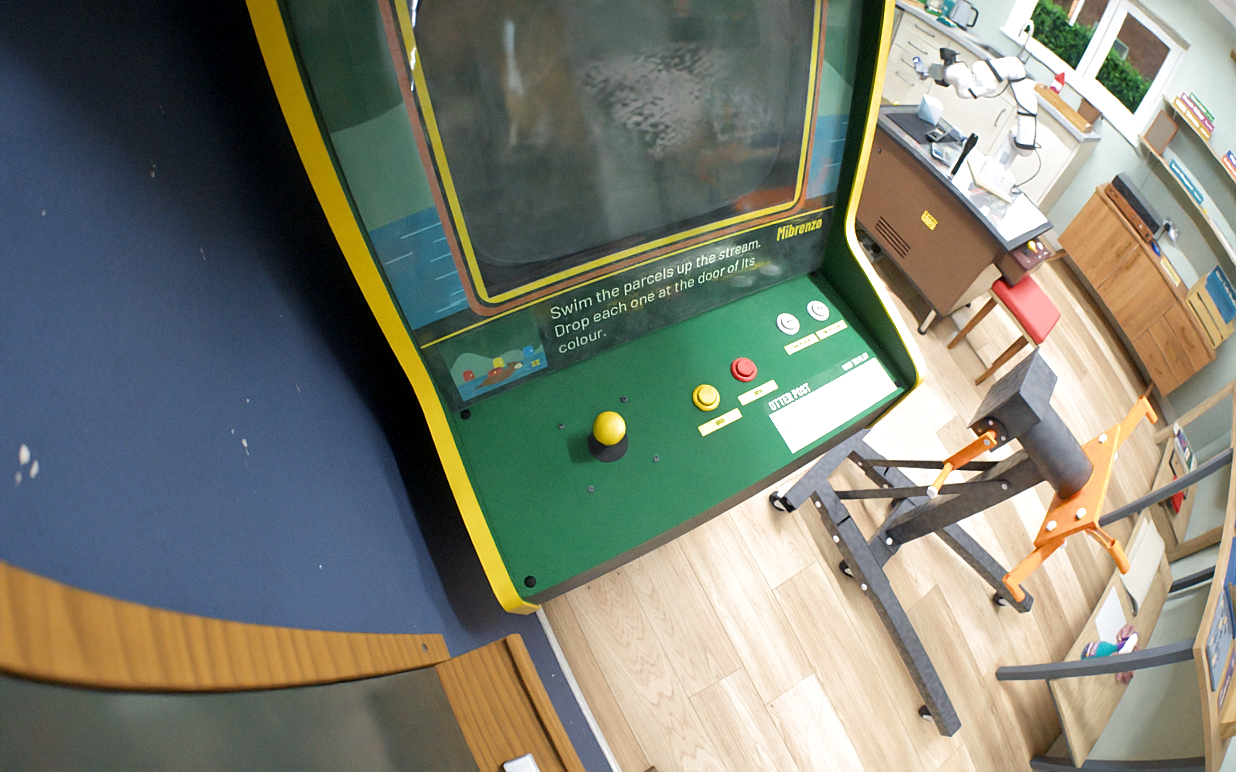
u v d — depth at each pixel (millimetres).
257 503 196
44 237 72
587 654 1217
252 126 310
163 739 63
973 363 1728
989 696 1082
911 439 1549
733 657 1215
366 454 415
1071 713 777
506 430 518
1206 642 324
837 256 600
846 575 1324
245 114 294
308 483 268
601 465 503
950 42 1906
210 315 200
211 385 186
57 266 80
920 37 2082
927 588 1290
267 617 163
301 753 119
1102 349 1847
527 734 287
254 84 322
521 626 859
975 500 879
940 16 1979
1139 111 1214
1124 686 765
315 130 242
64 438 77
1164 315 1348
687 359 568
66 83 68
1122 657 607
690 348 575
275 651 133
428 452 727
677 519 477
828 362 573
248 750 94
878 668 1176
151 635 76
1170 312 1299
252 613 153
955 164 1321
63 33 54
